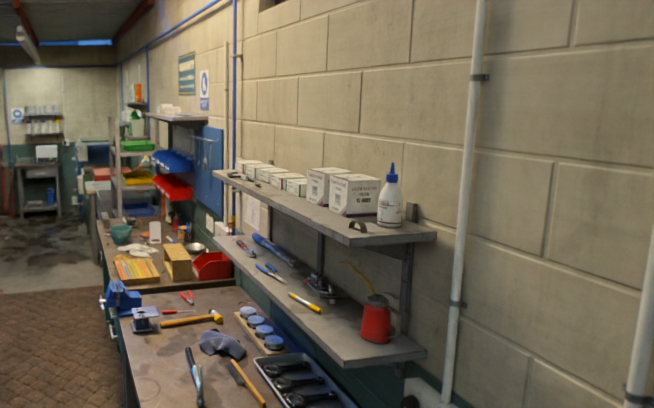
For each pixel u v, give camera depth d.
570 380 0.873
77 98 7.853
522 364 0.966
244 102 2.378
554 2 0.865
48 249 6.088
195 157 3.233
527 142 0.930
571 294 0.863
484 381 1.059
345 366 1.175
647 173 0.741
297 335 1.946
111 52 7.820
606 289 0.806
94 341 3.769
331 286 1.484
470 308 1.086
